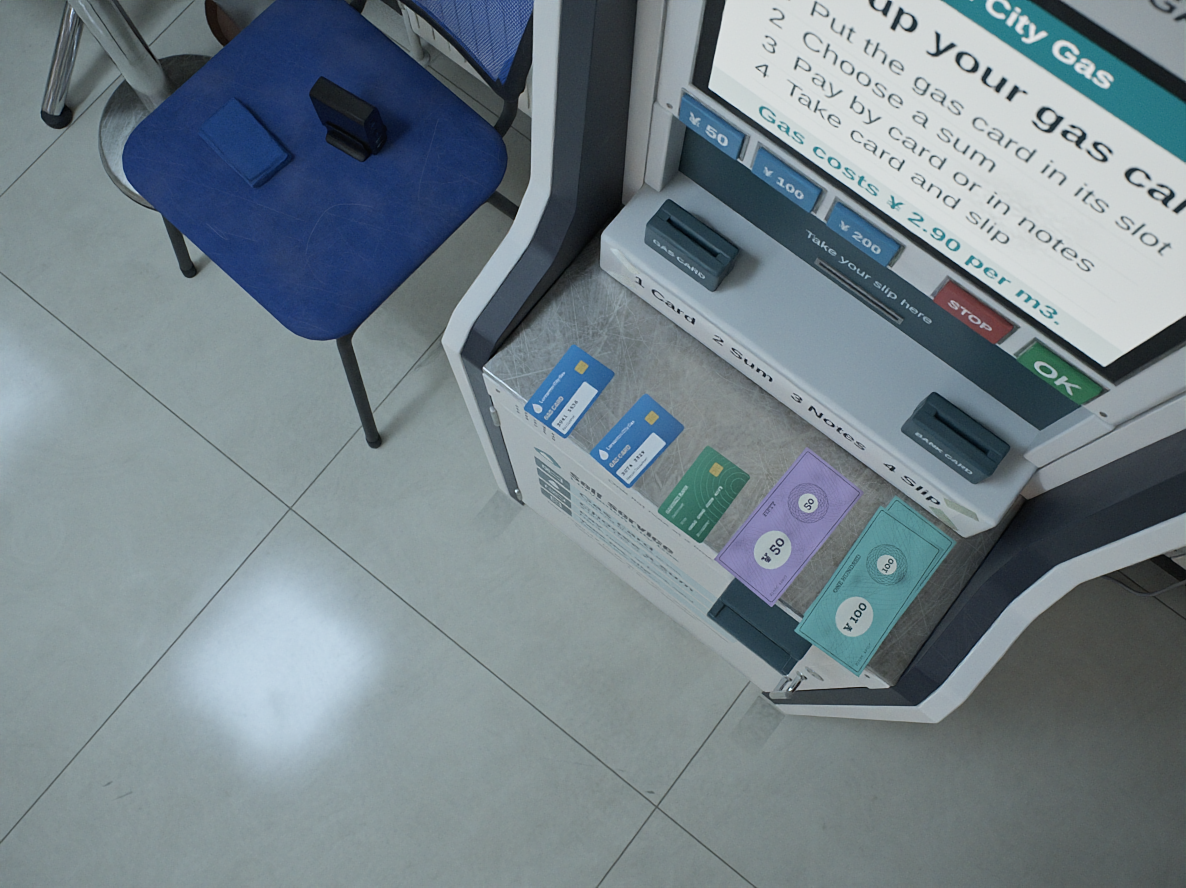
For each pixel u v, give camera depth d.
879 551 1.118
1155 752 1.905
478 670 1.922
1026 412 1.047
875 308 1.076
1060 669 1.934
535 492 1.689
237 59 1.669
